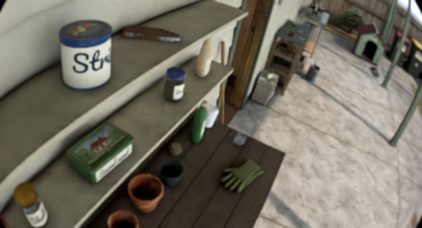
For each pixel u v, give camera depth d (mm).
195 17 1068
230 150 1628
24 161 413
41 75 608
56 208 670
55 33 616
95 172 745
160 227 1169
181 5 1127
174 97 1121
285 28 3770
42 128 481
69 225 644
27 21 512
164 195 1306
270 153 1668
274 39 3541
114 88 621
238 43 3502
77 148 778
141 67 710
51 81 597
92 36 541
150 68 713
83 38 528
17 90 547
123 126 979
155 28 887
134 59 735
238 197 1377
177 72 1092
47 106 530
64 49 536
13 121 473
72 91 584
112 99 610
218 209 1301
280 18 3476
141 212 1208
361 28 6113
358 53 5987
